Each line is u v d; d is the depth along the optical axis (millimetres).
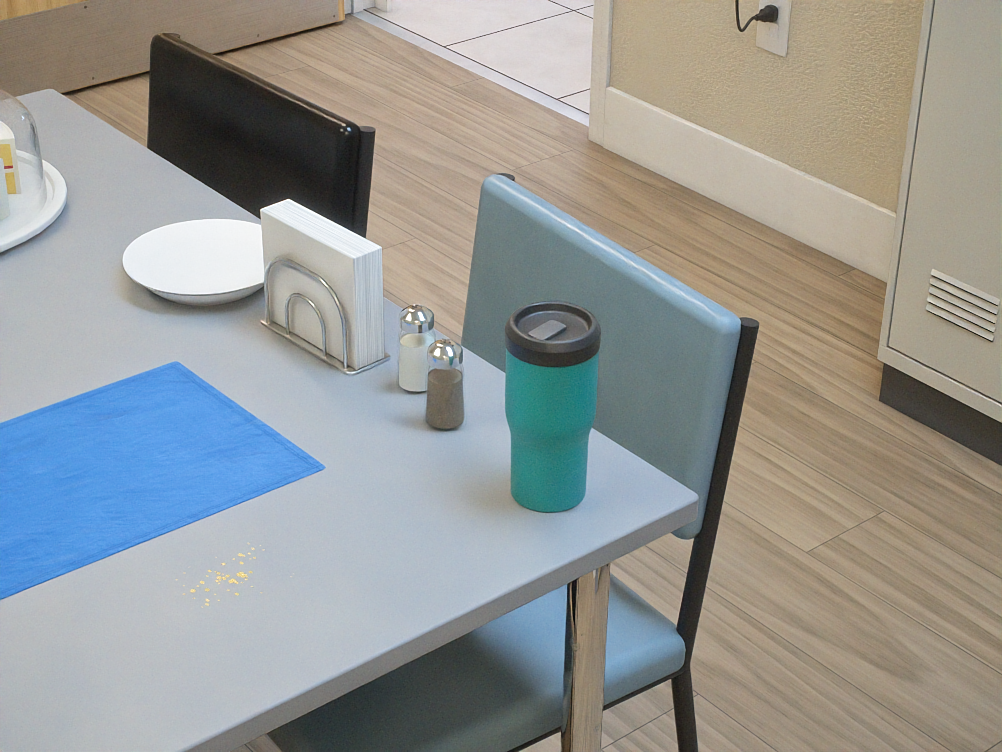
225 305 1990
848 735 2526
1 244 2071
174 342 1921
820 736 2523
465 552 1616
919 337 3119
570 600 1752
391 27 4810
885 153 3562
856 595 2790
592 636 1763
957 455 3121
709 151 3919
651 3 3935
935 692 2604
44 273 2047
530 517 1661
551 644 1931
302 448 1753
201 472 1715
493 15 4903
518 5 4970
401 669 1894
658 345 1865
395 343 1925
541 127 4277
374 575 1586
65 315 1967
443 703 1850
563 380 1591
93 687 1459
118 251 2094
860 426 3195
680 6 3870
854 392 3290
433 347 1748
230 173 2355
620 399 1928
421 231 3814
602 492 1696
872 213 3617
